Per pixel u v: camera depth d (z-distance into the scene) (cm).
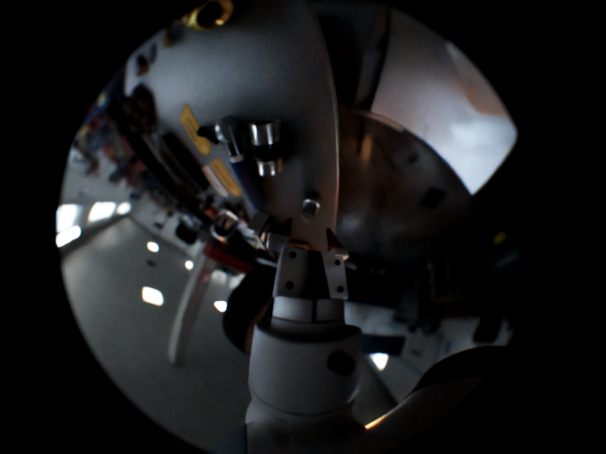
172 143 11.6
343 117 50.5
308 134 9.5
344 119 51.5
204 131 9.7
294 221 27.1
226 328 32.0
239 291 41.9
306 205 15.9
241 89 5.4
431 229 83.6
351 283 269.9
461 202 34.1
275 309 6.7
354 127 53.7
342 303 6.7
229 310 35.7
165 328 81.1
